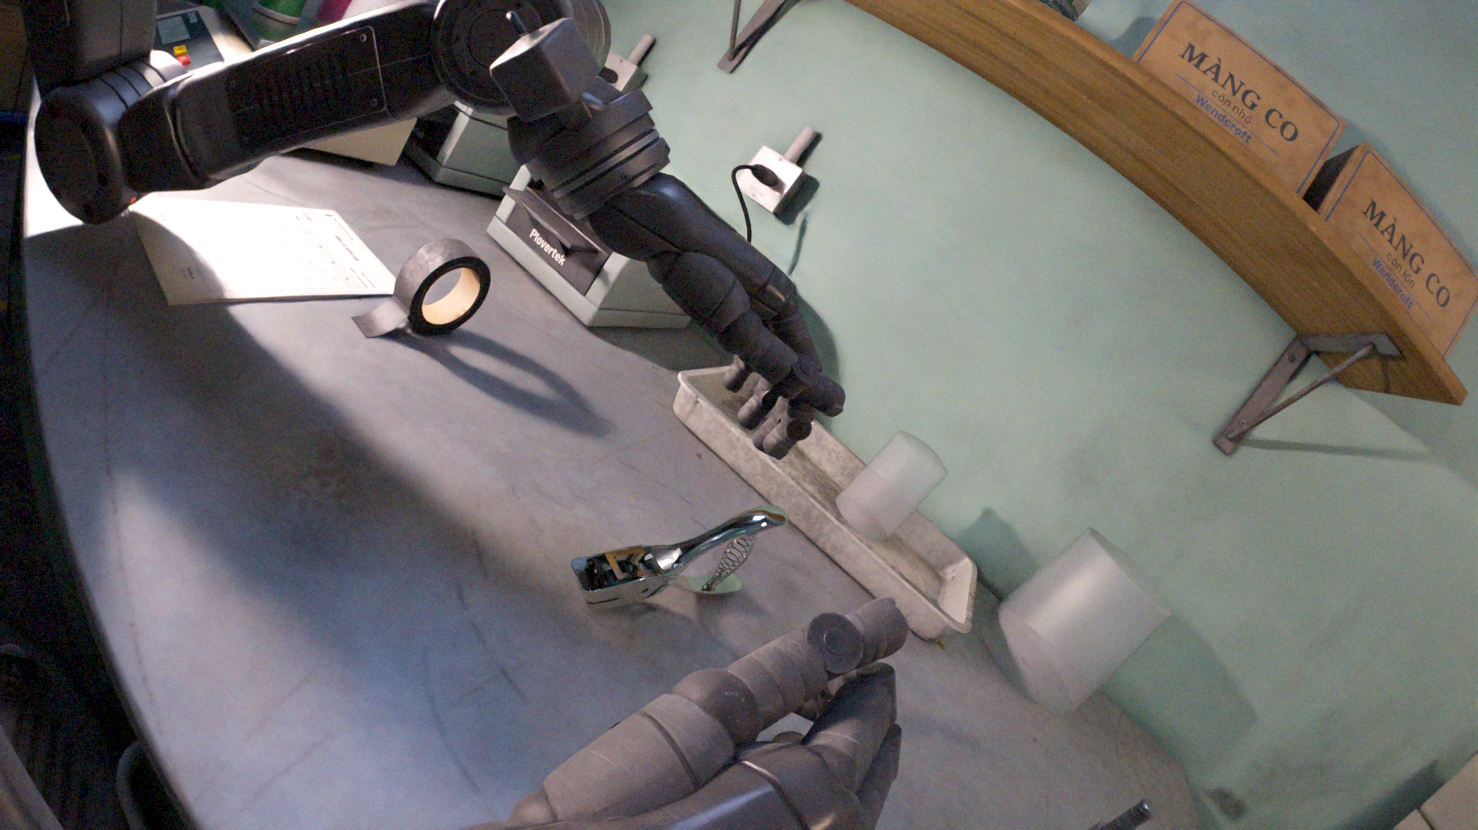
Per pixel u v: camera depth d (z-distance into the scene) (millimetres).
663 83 856
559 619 304
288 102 220
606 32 252
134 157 221
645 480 471
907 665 475
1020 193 687
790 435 322
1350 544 549
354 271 431
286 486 250
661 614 357
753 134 812
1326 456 559
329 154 583
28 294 189
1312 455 568
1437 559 485
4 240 818
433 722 212
